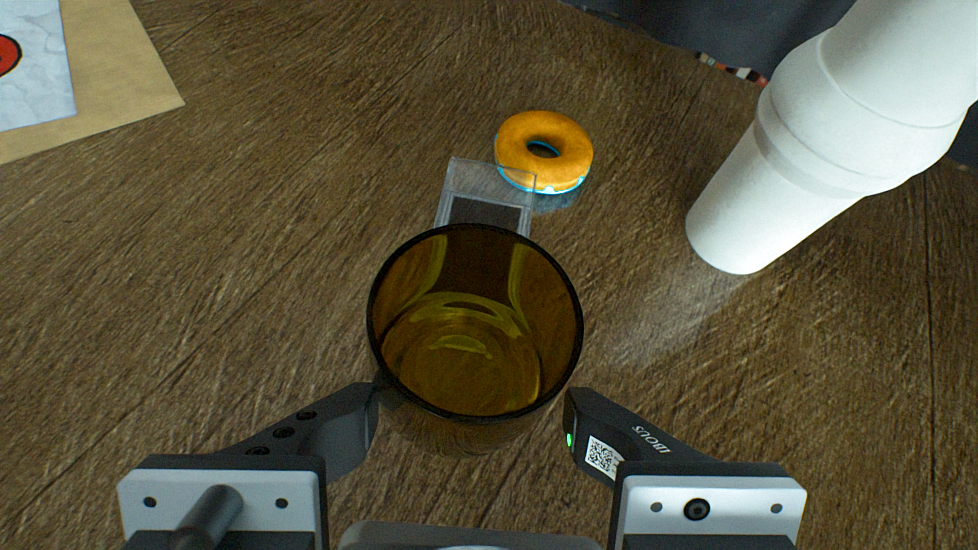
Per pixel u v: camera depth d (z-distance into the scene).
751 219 0.394
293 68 0.519
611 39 0.605
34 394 0.341
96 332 0.365
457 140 0.497
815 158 0.318
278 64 0.519
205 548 0.097
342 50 0.541
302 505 0.110
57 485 0.317
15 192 0.413
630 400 0.388
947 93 0.269
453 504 0.338
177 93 0.482
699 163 0.521
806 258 0.476
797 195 0.353
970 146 0.551
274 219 0.429
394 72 0.534
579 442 0.169
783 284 0.458
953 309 0.467
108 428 0.336
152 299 0.382
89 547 0.303
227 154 0.456
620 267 0.447
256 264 0.407
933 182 0.549
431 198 0.459
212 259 0.404
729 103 0.573
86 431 0.333
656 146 0.526
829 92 0.299
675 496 0.113
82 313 0.371
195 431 0.341
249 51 0.524
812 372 0.418
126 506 0.108
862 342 0.438
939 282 0.481
